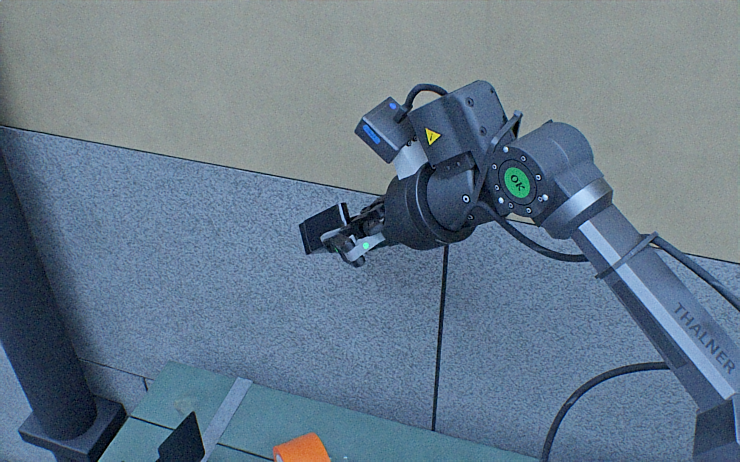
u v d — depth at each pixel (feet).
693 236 2.474
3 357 4.553
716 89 2.155
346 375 3.519
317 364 3.541
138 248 3.465
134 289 3.666
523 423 3.310
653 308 1.650
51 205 3.492
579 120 2.364
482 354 3.132
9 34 2.941
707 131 2.241
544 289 2.813
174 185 3.135
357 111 2.622
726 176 2.306
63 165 3.294
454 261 2.877
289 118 2.737
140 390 4.224
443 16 2.306
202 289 3.488
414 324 3.161
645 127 2.302
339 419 3.407
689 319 1.646
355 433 3.345
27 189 3.481
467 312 3.015
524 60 2.305
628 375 2.933
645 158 2.365
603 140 2.377
